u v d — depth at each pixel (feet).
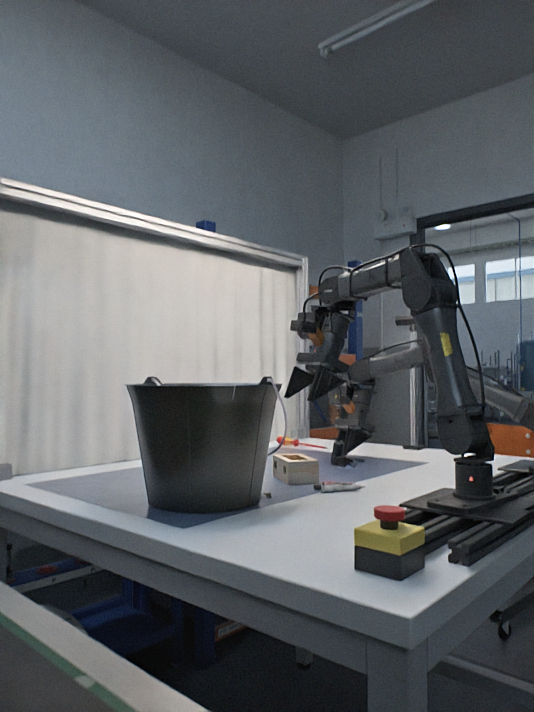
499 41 8.963
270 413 3.578
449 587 2.199
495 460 5.488
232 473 3.375
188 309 6.159
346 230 12.625
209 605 2.627
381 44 9.042
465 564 2.432
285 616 2.325
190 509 3.349
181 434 3.298
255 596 2.438
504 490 3.269
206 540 2.829
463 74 9.945
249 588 2.418
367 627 2.032
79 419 5.117
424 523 2.775
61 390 5.010
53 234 4.983
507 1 8.005
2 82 7.212
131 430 5.541
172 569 2.810
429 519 3.089
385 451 6.146
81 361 5.141
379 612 2.001
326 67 9.715
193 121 9.531
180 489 3.347
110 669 1.208
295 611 2.291
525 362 51.156
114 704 0.931
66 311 5.068
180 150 9.311
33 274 4.826
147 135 8.835
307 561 2.508
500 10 8.202
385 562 2.302
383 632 1.988
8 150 7.247
